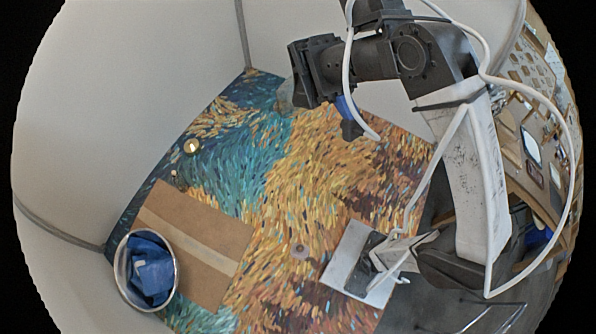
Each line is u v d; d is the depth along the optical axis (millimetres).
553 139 803
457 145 159
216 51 744
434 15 410
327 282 559
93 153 452
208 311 523
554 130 590
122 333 286
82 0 160
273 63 894
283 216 662
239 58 891
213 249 606
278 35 750
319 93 290
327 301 548
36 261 141
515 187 679
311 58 264
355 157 757
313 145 777
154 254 570
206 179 714
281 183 711
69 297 207
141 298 469
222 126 815
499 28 297
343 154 762
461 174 167
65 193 375
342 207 676
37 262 144
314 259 604
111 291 413
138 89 522
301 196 692
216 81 840
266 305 541
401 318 1147
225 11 656
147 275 485
